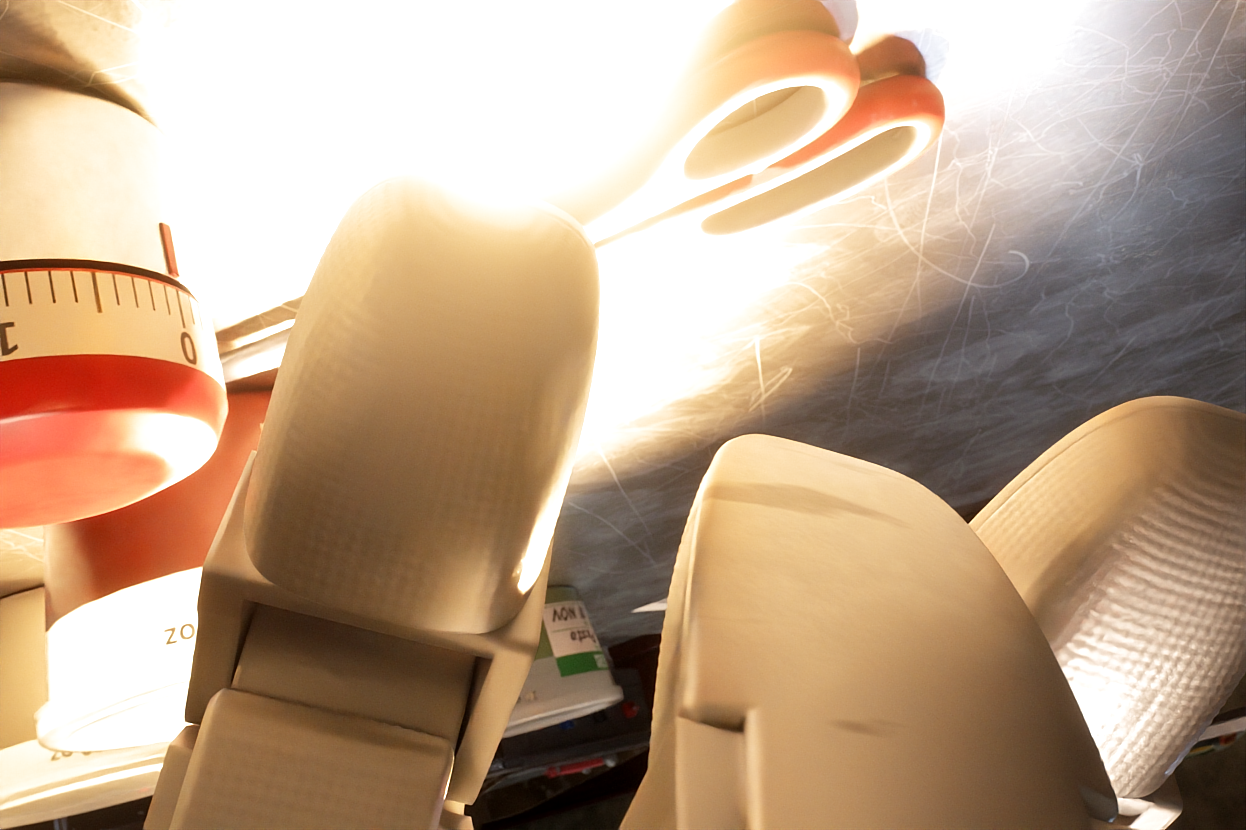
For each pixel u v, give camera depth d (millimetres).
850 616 73
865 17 265
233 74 225
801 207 323
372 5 217
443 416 87
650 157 280
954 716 68
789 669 67
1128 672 98
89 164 209
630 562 840
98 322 200
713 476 84
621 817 8276
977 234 412
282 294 314
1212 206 451
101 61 212
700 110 264
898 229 388
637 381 463
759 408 548
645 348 430
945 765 64
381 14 220
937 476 847
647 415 510
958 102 315
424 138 263
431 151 269
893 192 359
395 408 86
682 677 68
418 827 101
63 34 203
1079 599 96
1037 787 66
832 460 92
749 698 65
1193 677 99
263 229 281
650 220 310
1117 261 484
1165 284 536
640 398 485
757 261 381
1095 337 592
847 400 578
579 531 696
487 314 85
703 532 77
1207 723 103
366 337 85
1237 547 94
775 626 70
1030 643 77
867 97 288
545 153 283
